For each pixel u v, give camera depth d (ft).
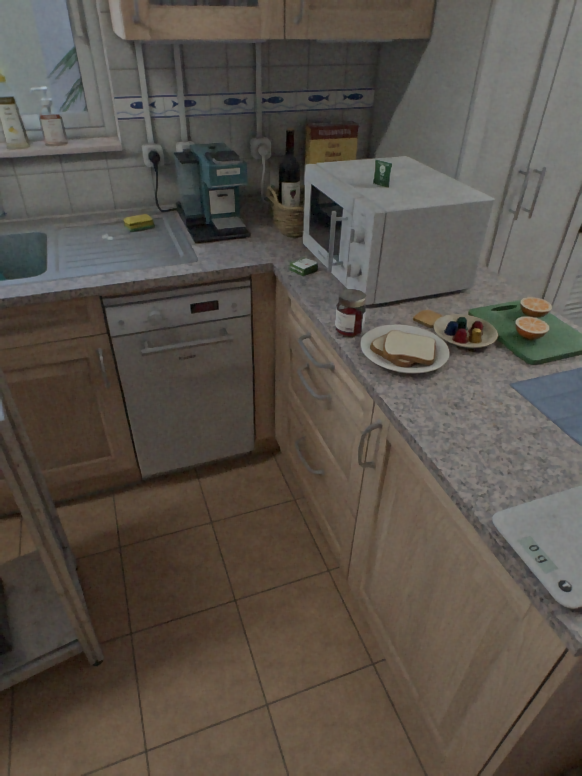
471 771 3.489
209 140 6.249
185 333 5.468
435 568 3.418
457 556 3.130
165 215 6.237
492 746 3.170
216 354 5.758
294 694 4.816
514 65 4.942
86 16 5.466
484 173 5.523
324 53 6.130
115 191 6.218
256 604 5.512
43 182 5.903
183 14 4.564
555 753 3.616
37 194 5.952
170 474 6.956
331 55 6.168
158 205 6.266
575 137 5.656
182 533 6.210
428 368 3.705
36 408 5.425
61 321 4.986
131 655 5.068
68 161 5.867
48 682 4.857
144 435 6.069
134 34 4.526
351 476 4.509
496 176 5.597
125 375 5.513
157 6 4.479
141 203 6.399
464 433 3.263
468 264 4.593
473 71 4.927
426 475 3.284
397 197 4.258
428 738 4.053
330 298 4.657
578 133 5.639
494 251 6.167
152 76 5.673
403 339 3.929
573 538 2.576
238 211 5.923
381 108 6.524
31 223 5.945
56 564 4.018
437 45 5.327
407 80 5.912
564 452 3.145
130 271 5.016
